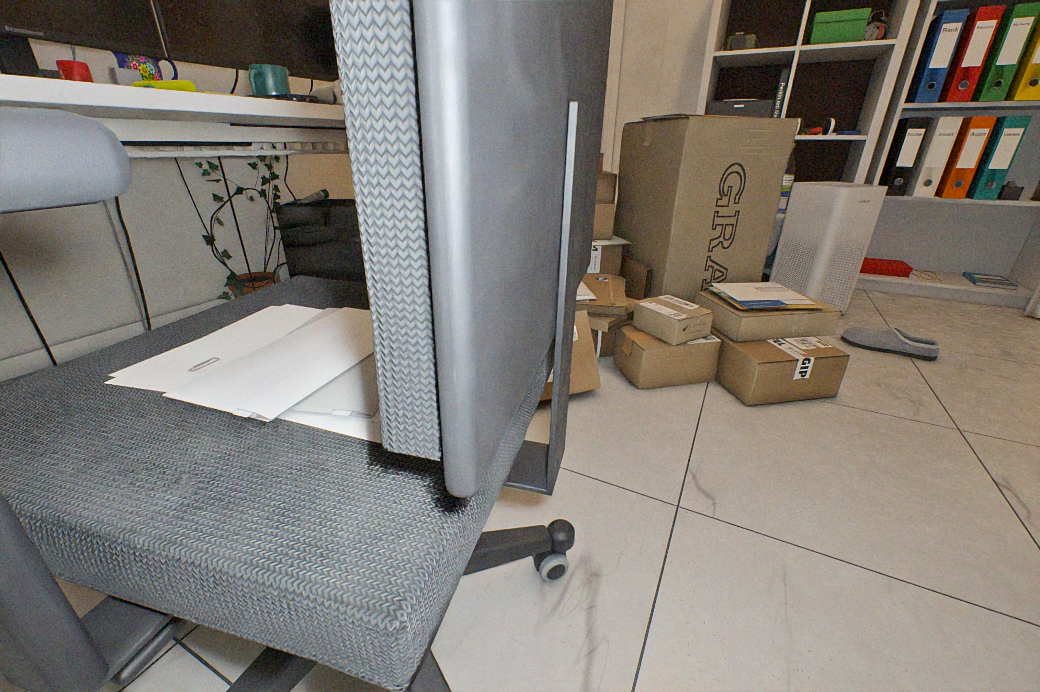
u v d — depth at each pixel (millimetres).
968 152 1849
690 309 1303
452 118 131
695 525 835
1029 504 891
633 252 1667
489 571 741
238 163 1792
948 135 1857
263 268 1971
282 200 1989
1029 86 1708
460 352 163
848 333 1605
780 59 2118
